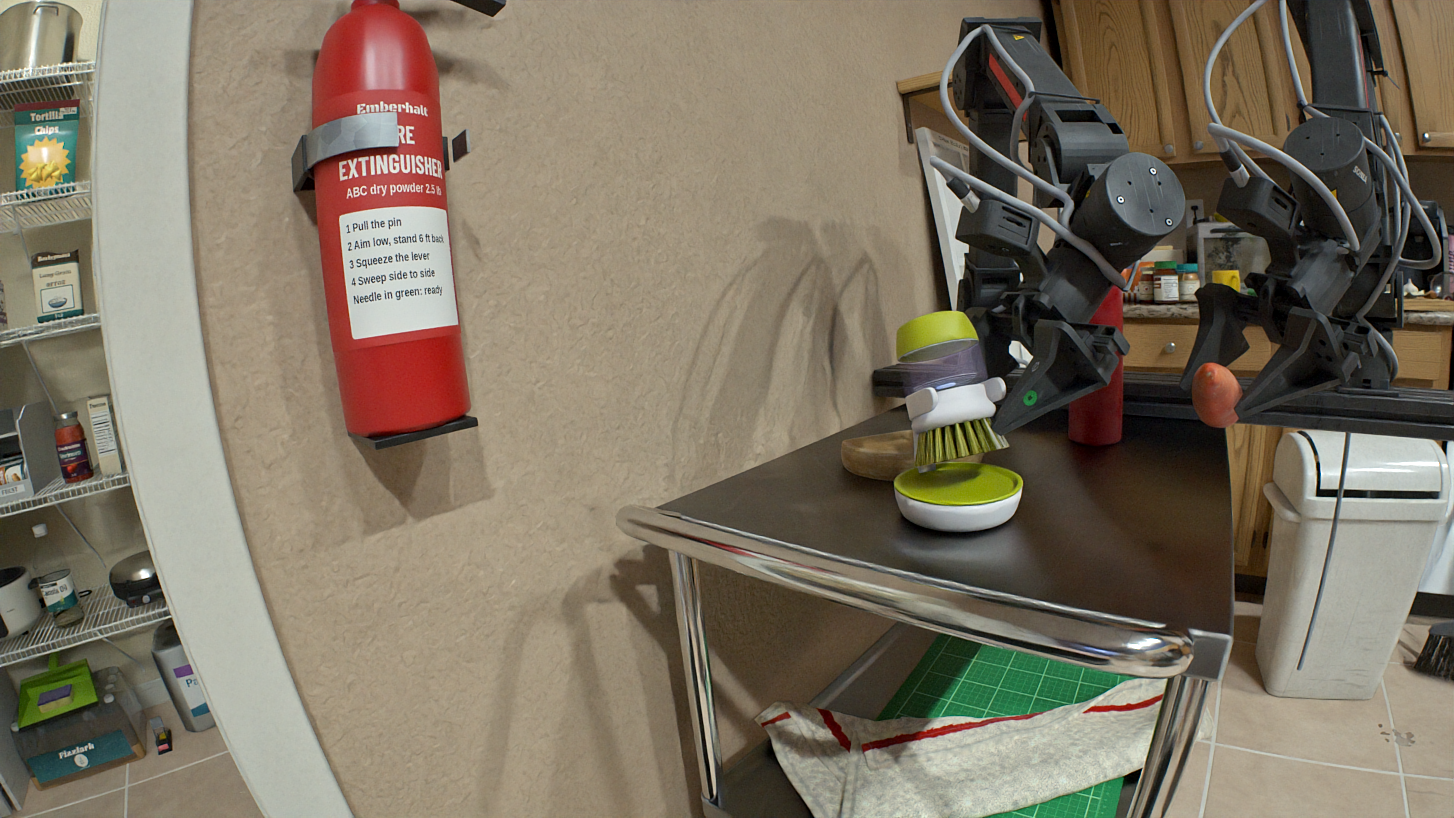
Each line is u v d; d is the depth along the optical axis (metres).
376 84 0.303
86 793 0.899
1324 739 0.826
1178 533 0.324
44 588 0.935
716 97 0.633
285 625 0.355
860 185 0.854
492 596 0.477
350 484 0.391
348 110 0.300
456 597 0.453
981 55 0.555
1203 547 0.299
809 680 0.829
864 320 0.873
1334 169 0.258
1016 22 0.523
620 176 0.549
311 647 0.368
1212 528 0.319
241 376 0.334
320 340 0.372
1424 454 0.774
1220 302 0.367
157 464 0.285
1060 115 0.422
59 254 0.944
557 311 0.511
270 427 0.349
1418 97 0.933
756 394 0.705
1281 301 0.323
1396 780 0.623
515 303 0.482
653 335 0.590
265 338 0.344
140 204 0.265
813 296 0.777
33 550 1.098
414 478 0.427
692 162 0.613
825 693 0.723
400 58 0.310
